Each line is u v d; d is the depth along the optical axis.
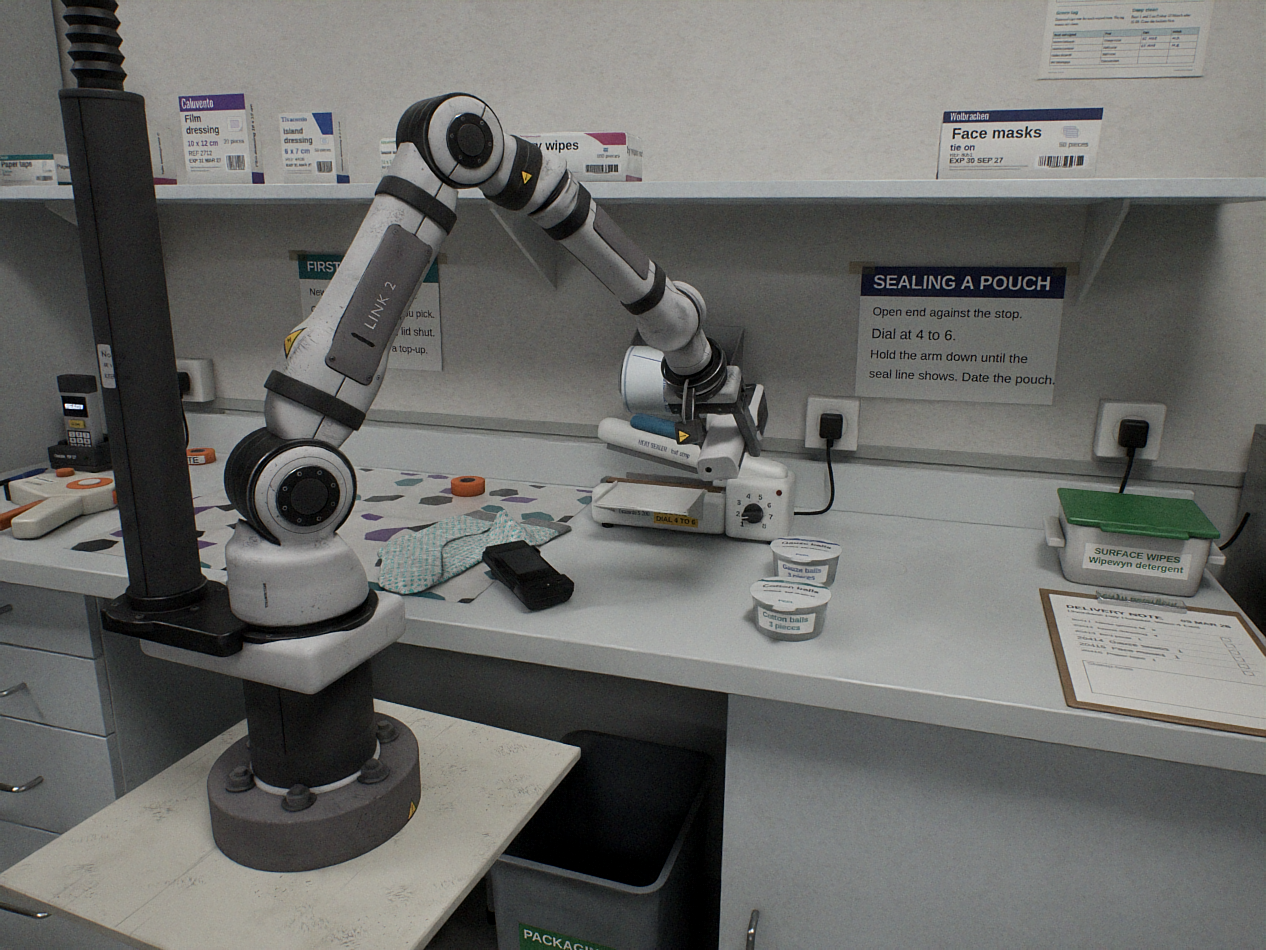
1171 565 1.159
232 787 0.724
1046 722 0.896
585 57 1.488
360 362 0.688
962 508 1.458
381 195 0.700
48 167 1.567
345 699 0.720
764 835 1.077
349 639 0.698
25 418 1.763
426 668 1.885
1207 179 1.034
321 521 0.683
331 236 1.705
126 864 0.705
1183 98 1.264
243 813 0.695
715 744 1.729
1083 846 0.966
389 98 1.605
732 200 1.282
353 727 0.731
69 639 1.341
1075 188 1.075
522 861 1.259
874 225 1.421
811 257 1.461
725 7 1.408
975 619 1.097
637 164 1.332
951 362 1.433
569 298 1.597
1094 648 1.013
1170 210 1.301
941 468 1.482
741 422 1.029
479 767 0.836
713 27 1.420
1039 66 1.305
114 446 0.675
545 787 0.807
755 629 1.065
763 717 1.040
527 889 1.273
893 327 1.446
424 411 1.738
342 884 0.685
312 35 1.618
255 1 1.634
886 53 1.358
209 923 0.646
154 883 0.685
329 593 0.689
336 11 1.594
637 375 1.429
